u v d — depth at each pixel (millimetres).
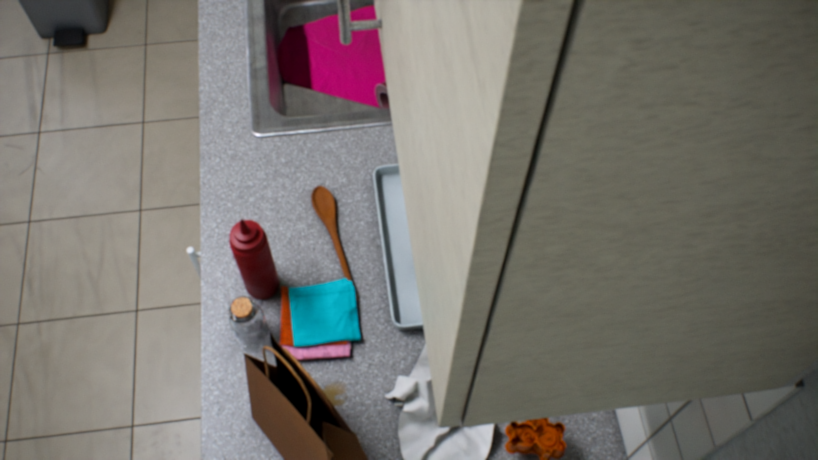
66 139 2538
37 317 2242
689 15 259
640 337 524
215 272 1295
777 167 351
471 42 334
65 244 2355
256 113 1446
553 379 580
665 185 353
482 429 1150
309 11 1801
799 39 276
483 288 429
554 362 547
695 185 356
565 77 278
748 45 275
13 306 2258
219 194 1367
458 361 526
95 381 2152
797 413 700
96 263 2324
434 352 632
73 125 2564
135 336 2215
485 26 302
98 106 2601
